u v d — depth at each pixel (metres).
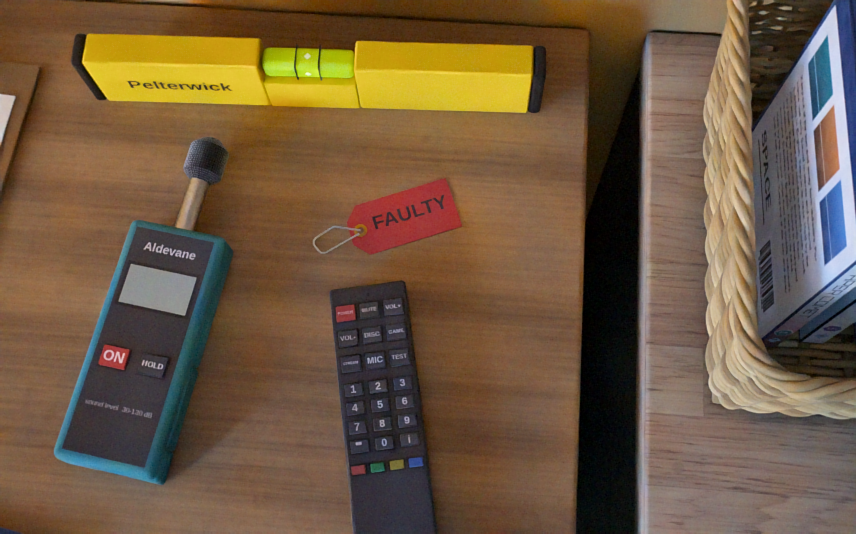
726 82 0.532
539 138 0.633
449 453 0.569
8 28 0.670
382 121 0.640
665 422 0.572
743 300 0.462
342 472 0.567
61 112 0.648
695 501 0.557
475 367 0.585
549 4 0.642
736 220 0.477
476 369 0.585
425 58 0.598
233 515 0.560
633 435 0.627
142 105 0.648
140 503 0.564
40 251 0.616
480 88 0.610
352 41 0.660
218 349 0.592
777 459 0.563
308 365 0.588
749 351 0.455
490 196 0.621
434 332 0.593
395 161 0.630
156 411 0.553
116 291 0.577
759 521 0.552
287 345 0.592
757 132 0.589
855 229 0.433
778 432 0.568
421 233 0.613
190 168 0.604
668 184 0.621
